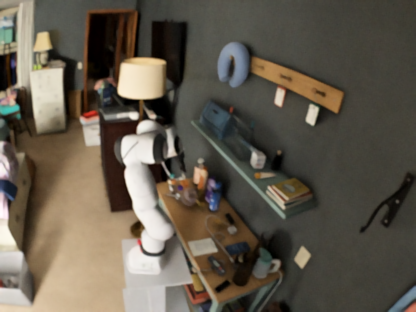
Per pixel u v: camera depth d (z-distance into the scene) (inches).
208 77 71.91
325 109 37.33
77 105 169.54
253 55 52.16
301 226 44.58
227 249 52.63
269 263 44.92
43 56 126.47
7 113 113.82
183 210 62.82
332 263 37.40
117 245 83.40
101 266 73.60
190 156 90.18
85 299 60.59
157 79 61.68
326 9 32.65
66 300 57.89
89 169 121.08
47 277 62.68
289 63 43.03
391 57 24.72
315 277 41.03
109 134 82.08
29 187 93.27
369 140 30.43
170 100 103.86
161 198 66.18
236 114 61.18
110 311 59.46
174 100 99.46
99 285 66.75
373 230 30.09
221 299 41.53
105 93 88.27
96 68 304.92
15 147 125.53
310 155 41.52
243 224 61.03
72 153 131.38
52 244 75.47
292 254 47.07
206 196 67.12
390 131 27.02
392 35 23.57
